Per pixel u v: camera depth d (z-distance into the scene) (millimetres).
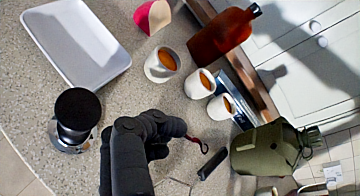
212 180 305
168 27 396
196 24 523
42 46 159
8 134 115
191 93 322
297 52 447
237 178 367
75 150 157
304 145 268
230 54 471
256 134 348
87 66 205
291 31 423
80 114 108
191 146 301
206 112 373
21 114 132
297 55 452
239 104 408
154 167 231
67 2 198
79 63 197
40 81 158
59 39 184
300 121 566
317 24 350
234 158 350
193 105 349
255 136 338
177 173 256
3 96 120
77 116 106
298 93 523
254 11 288
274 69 518
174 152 268
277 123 318
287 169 251
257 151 311
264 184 458
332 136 509
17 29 146
